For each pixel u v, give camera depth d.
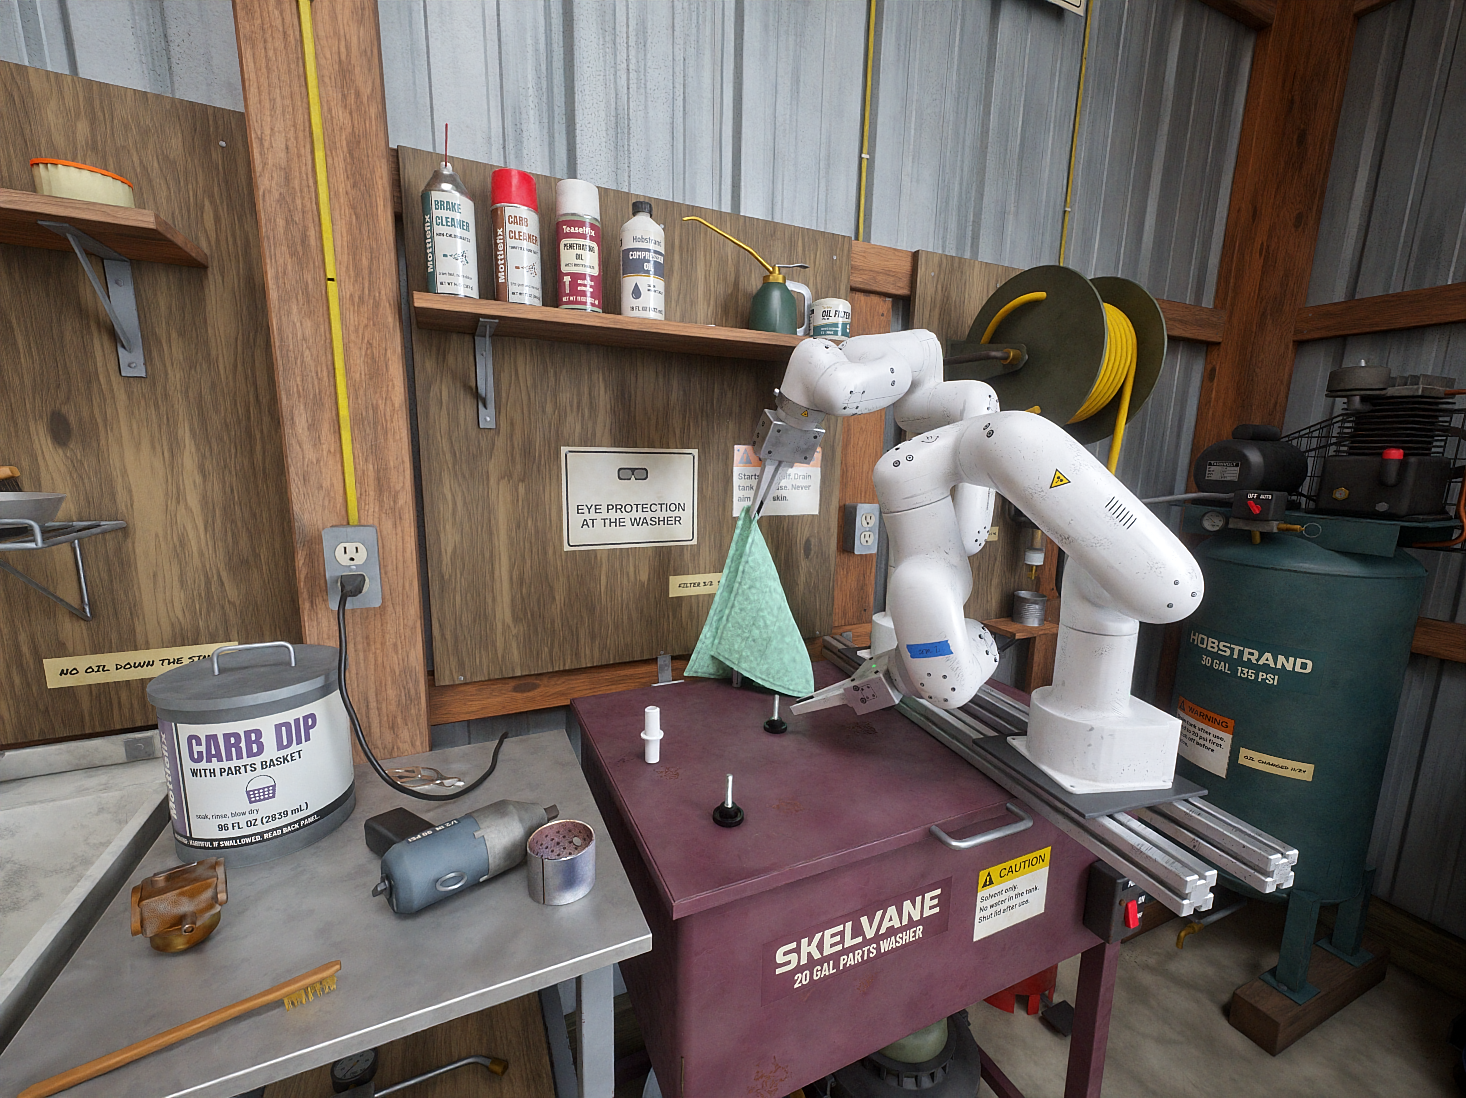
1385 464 1.289
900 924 0.729
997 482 0.599
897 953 0.735
